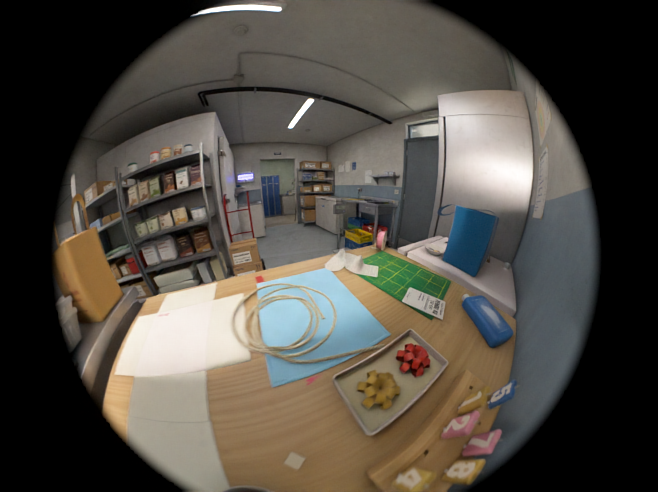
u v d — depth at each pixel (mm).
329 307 311
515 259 395
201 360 161
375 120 2004
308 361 192
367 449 72
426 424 77
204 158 1090
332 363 194
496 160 375
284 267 472
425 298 313
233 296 327
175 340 175
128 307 174
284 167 5674
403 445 63
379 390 131
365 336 239
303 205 3994
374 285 381
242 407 114
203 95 674
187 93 536
